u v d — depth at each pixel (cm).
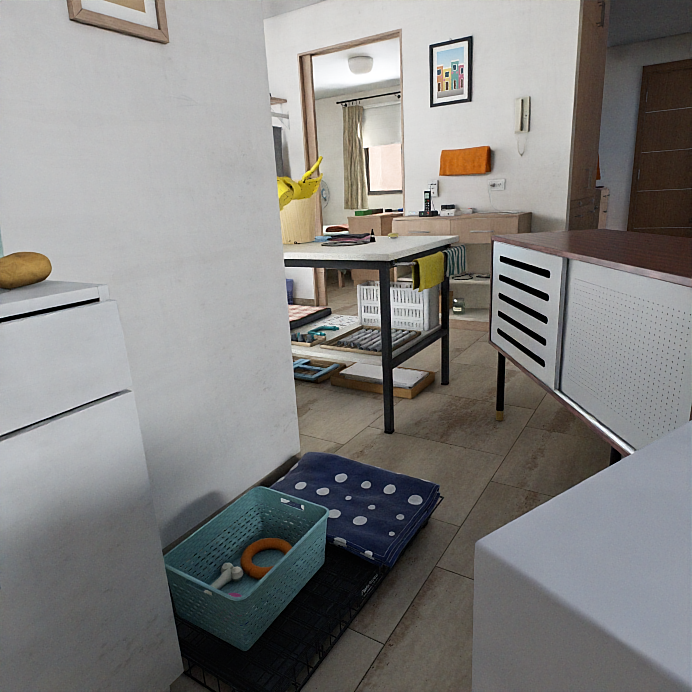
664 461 22.3
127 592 88.4
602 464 184.0
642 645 13.6
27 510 72.6
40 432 73.0
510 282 209.3
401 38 368.3
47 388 73.1
